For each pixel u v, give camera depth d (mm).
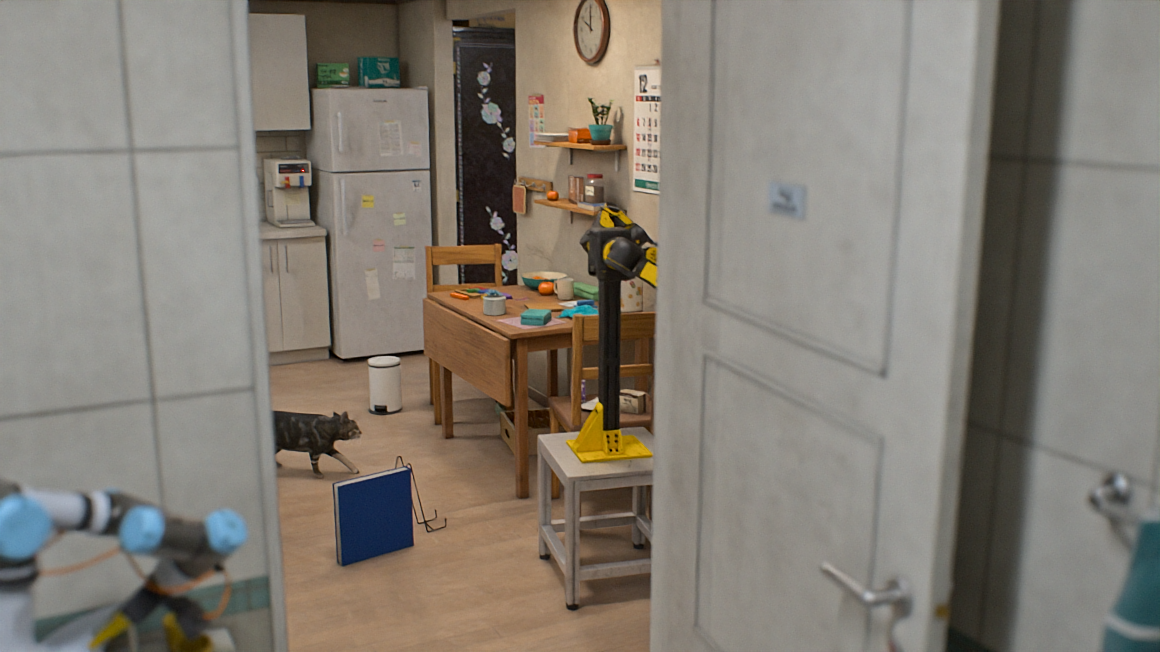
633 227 3834
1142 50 1302
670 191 2199
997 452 1573
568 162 5310
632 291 4582
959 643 1676
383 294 6752
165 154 1657
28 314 1610
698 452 2091
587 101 5071
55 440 1664
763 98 1758
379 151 6557
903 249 1433
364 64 6808
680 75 2050
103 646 1712
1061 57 1406
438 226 6837
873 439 1526
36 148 1571
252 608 1868
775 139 1731
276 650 1897
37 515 1284
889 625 1525
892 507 1499
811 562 1720
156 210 1667
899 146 1421
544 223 5626
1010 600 1577
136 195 1649
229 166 1705
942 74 1330
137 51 1609
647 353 4680
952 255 1339
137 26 1602
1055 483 1485
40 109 1563
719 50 1891
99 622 1644
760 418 1848
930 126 1360
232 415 1786
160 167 1657
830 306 1614
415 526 4239
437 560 3932
